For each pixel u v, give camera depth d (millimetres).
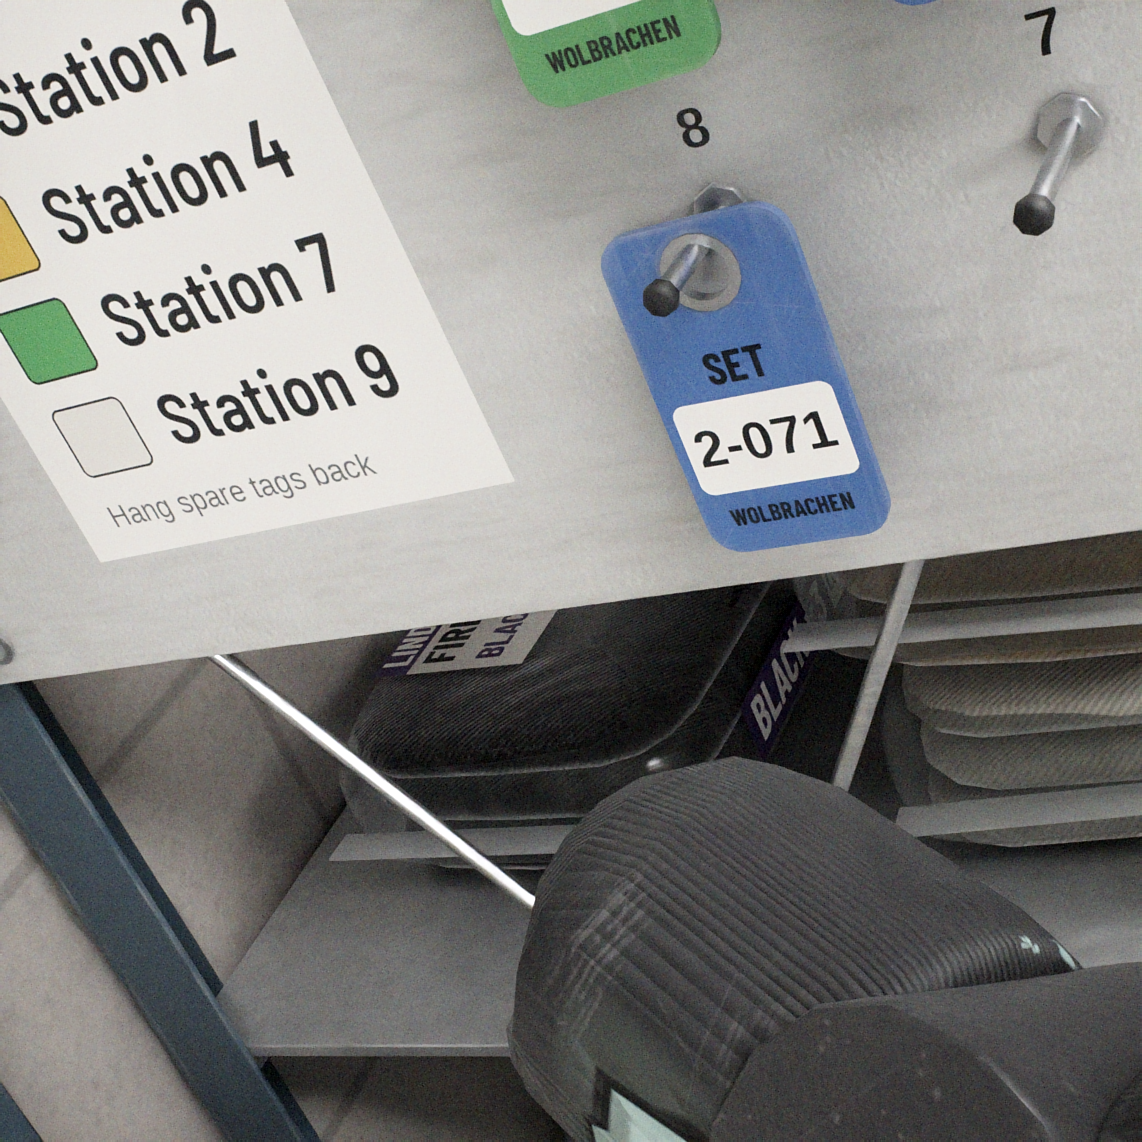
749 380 428
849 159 414
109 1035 724
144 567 569
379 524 525
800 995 91
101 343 523
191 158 476
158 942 693
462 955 714
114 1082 724
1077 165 396
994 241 413
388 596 539
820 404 424
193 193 482
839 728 745
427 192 457
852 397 423
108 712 745
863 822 101
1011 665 616
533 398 481
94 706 739
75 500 562
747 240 408
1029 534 452
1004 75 391
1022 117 395
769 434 434
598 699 694
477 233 459
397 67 441
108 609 585
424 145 450
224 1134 753
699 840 100
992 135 399
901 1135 82
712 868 98
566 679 713
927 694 624
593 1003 99
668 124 424
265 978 751
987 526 455
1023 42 386
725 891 97
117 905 689
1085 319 415
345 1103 841
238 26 449
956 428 442
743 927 95
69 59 472
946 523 458
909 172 410
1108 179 396
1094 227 403
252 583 556
